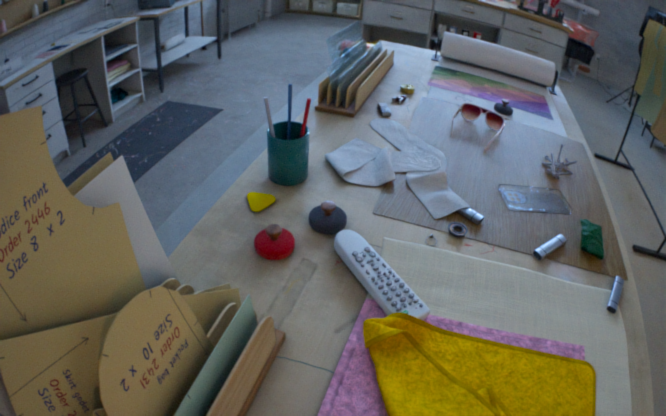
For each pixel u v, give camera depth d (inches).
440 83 48.77
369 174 30.88
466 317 20.97
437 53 60.59
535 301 21.95
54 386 9.67
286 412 16.14
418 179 30.17
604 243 26.53
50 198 10.77
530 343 19.35
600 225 28.31
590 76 209.90
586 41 185.16
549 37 133.75
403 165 32.16
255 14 196.78
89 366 11.45
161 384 12.16
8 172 8.89
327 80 40.14
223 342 14.58
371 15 154.56
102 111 109.48
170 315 12.84
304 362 18.34
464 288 22.64
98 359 11.94
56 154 88.77
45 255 10.60
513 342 19.43
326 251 24.35
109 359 9.95
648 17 131.66
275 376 17.57
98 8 104.50
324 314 20.71
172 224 76.82
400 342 19.10
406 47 61.33
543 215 28.69
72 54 99.18
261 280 22.16
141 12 113.81
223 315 16.05
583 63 207.03
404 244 25.26
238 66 150.55
